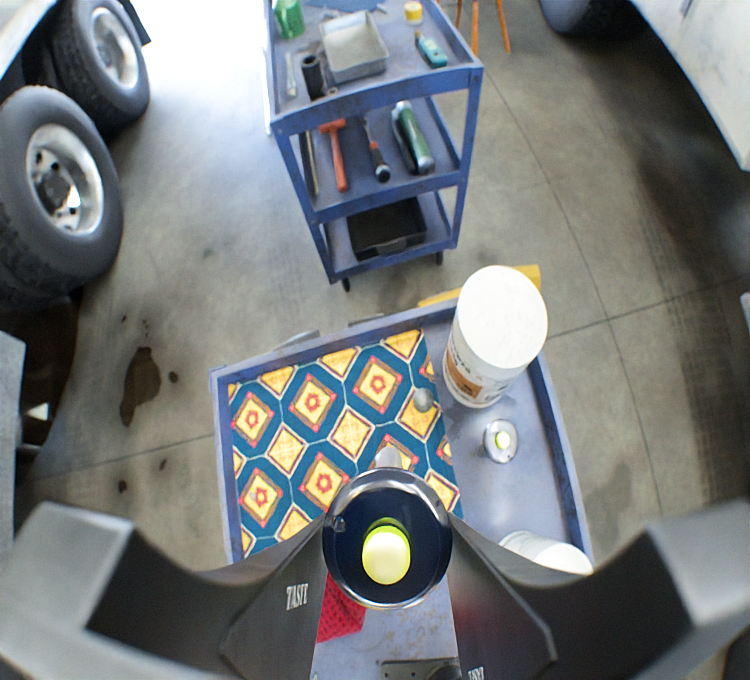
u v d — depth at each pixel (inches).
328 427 21.27
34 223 47.98
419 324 21.70
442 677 15.01
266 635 2.58
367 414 21.11
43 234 50.24
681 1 30.45
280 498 20.63
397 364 21.59
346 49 33.07
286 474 20.94
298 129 30.38
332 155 45.65
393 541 4.07
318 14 37.07
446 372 19.83
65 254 56.11
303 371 22.47
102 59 73.40
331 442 21.01
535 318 13.56
